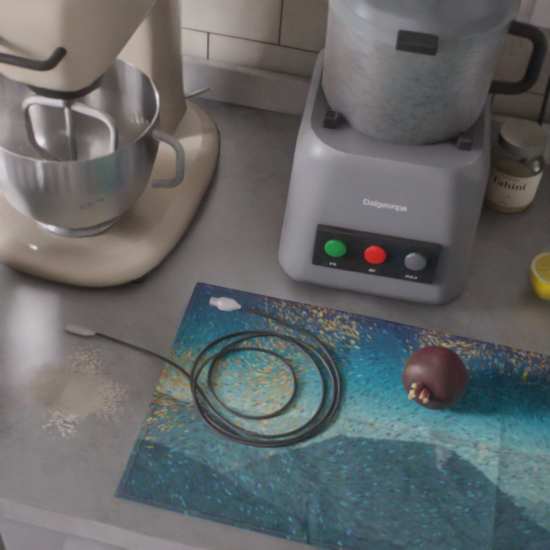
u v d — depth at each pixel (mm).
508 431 1013
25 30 895
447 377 981
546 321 1127
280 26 1283
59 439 967
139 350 1051
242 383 1032
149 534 904
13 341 1049
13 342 1048
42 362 1032
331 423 1004
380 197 1017
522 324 1121
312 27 1271
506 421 1022
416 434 1002
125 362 1041
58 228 1118
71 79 930
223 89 1356
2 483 928
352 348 1076
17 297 1093
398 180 1001
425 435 1002
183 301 1107
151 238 1125
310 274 1106
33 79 940
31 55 915
